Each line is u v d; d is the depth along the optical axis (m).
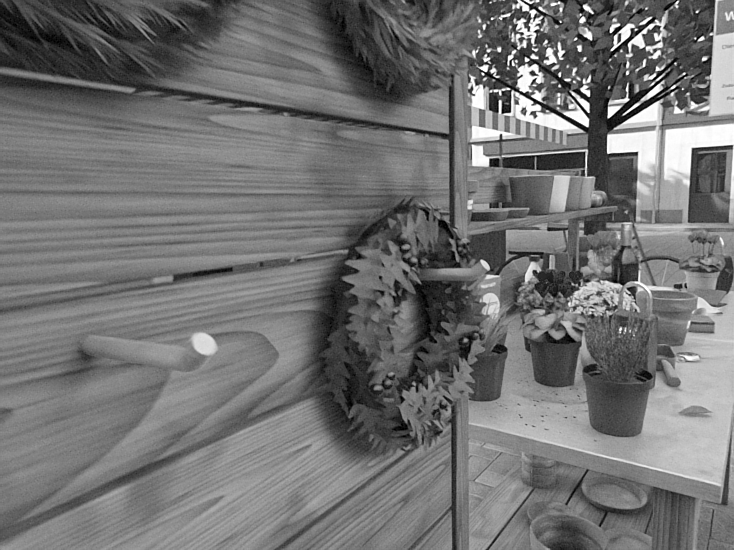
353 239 0.615
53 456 0.363
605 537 1.329
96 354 0.364
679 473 0.780
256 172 0.492
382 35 0.557
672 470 0.788
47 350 0.356
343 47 0.582
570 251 2.423
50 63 0.317
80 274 0.370
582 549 1.396
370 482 0.676
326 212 0.574
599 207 2.231
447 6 0.653
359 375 0.560
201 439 0.460
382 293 0.561
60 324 0.361
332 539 0.615
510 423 0.963
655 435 0.901
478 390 1.062
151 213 0.410
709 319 1.552
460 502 0.869
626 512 1.691
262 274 0.505
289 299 0.536
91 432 0.383
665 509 0.813
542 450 0.895
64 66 0.324
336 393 0.580
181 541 0.449
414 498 0.763
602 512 1.707
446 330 0.735
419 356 0.731
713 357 1.307
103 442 0.390
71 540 0.376
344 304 0.557
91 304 0.377
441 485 0.829
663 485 0.792
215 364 0.467
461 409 0.853
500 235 8.827
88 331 0.377
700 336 1.495
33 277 0.346
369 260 0.566
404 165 0.693
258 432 0.513
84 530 0.383
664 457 0.827
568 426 0.944
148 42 0.339
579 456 0.860
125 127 0.390
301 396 0.577
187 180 0.434
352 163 0.606
